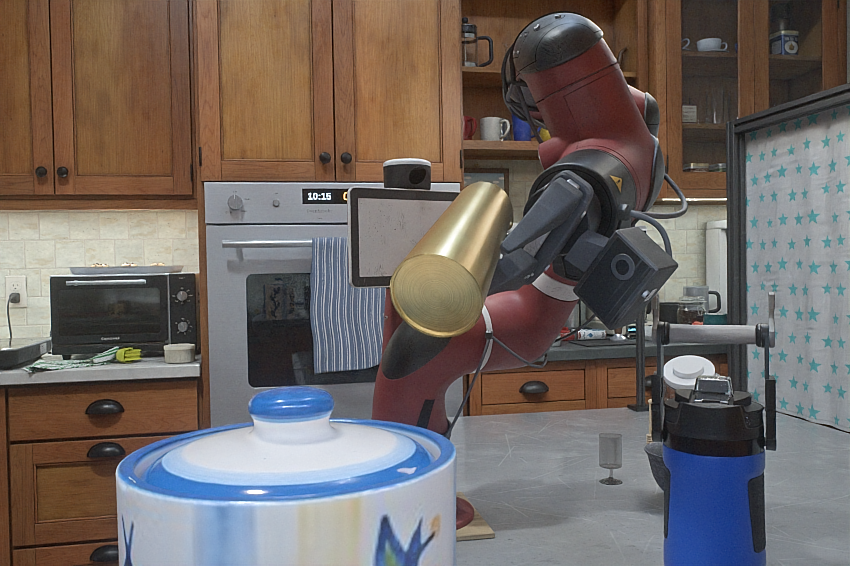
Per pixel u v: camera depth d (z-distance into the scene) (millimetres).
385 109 2286
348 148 2258
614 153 659
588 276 591
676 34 2773
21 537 2105
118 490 337
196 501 302
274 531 298
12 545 2120
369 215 1216
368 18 2271
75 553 2134
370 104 2277
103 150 2412
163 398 2171
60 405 2118
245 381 2187
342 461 341
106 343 2441
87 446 2134
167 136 2449
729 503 976
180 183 2450
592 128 692
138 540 319
